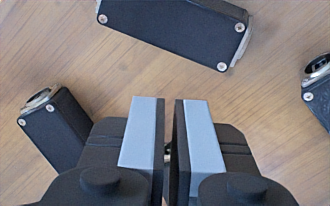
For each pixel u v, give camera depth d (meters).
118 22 0.301
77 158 0.362
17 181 0.430
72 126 0.352
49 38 0.352
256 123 0.353
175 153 0.082
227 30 0.290
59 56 0.357
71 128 0.350
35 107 0.354
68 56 0.356
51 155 0.366
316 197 0.375
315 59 0.317
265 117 0.349
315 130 0.346
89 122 0.375
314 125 0.344
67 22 0.342
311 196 0.375
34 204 0.062
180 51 0.302
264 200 0.057
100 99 0.369
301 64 0.324
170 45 0.302
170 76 0.348
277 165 0.367
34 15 0.345
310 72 0.317
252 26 0.317
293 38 0.316
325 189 0.370
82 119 0.368
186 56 0.303
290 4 0.305
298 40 0.316
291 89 0.334
